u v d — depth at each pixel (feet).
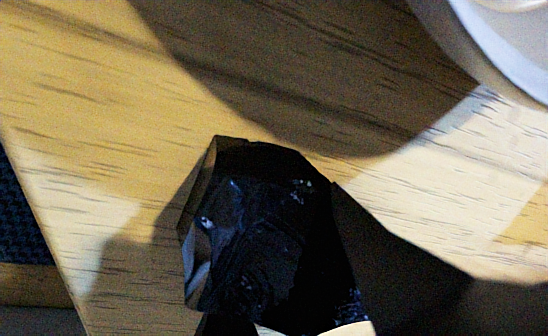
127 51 0.212
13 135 0.223
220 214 0.233
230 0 0.210
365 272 0.167
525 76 0.210
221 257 0.231
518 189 0.361
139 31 0.208
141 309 0.333
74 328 1.281
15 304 1.270
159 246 0.297
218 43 0.221
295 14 0.222
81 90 0.218
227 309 0.233
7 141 0.226
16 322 1.225
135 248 0.293
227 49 0.224
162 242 0.296
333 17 0.228
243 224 0.236
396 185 0.320
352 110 0.268
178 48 0.218
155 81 0.225
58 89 0.215
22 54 0.201
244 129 0.257
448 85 0.275
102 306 0.320
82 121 0.228
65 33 0.200
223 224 0.232
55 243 0.274
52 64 0.207
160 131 0.244
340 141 0.281
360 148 0.289
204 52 0.222
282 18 0.222
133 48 0.212
